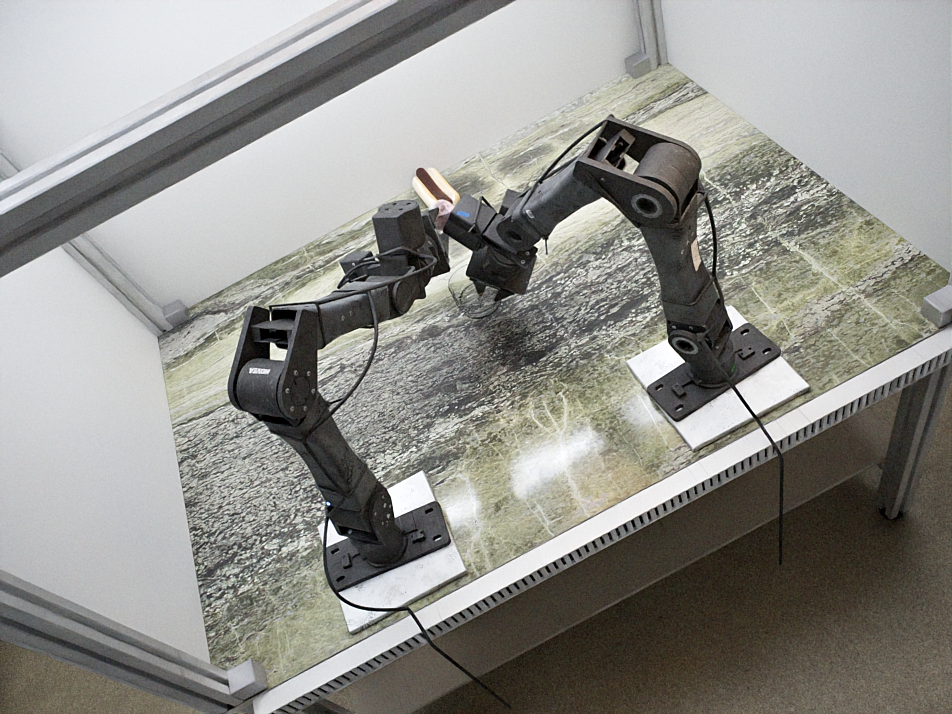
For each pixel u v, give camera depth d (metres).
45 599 0.801
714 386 1.099
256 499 1.280
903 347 1.072
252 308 0.873
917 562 1.578
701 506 1.550
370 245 1.574
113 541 1.055
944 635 1.488
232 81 0.484
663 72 1.600
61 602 0.822
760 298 1.196
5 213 0.482
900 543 1.610
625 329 1.243
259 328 0.868
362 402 1.331
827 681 1.505
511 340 1.306
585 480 1.108
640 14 1.525
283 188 1.531
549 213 0.972
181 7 1.238
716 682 1.567
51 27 1.191
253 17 1.289
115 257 1.501
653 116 1.529
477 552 1.096
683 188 0.837
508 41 1.490
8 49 1.190
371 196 1.620
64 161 0.498
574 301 1.313
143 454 1.276
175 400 1.487
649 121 1.524
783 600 1.617
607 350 1.230
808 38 1.140
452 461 1.200
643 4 1.497
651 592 1.714
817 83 1.177
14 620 0.778
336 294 0.985
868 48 1.033
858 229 1.213
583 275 1.341
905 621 1.523
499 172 1.580
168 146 0.491
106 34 1.225
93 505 1.055
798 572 1.640
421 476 1.189
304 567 1.173
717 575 1.690
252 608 1.160
